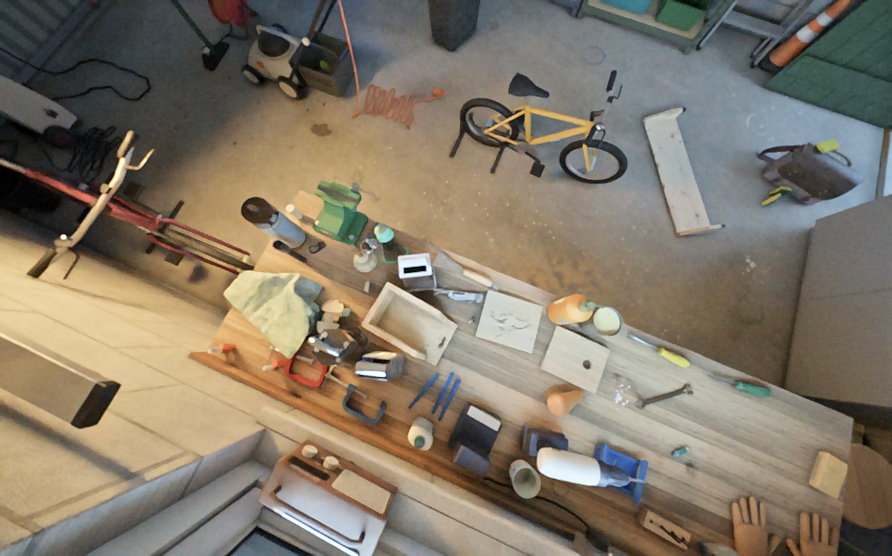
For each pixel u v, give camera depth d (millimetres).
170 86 2312
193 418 653
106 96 2288
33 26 2245
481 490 886
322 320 976
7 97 1866
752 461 963
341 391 998
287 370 993
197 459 538
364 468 725
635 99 2322
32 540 323
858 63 2013
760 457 966
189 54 2378
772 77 2276
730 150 2232
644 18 2367
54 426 474
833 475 933
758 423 988
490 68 2373
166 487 488
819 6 2184
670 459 962
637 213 2117
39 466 400
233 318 1047
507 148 2220
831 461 942
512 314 1043
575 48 2422
